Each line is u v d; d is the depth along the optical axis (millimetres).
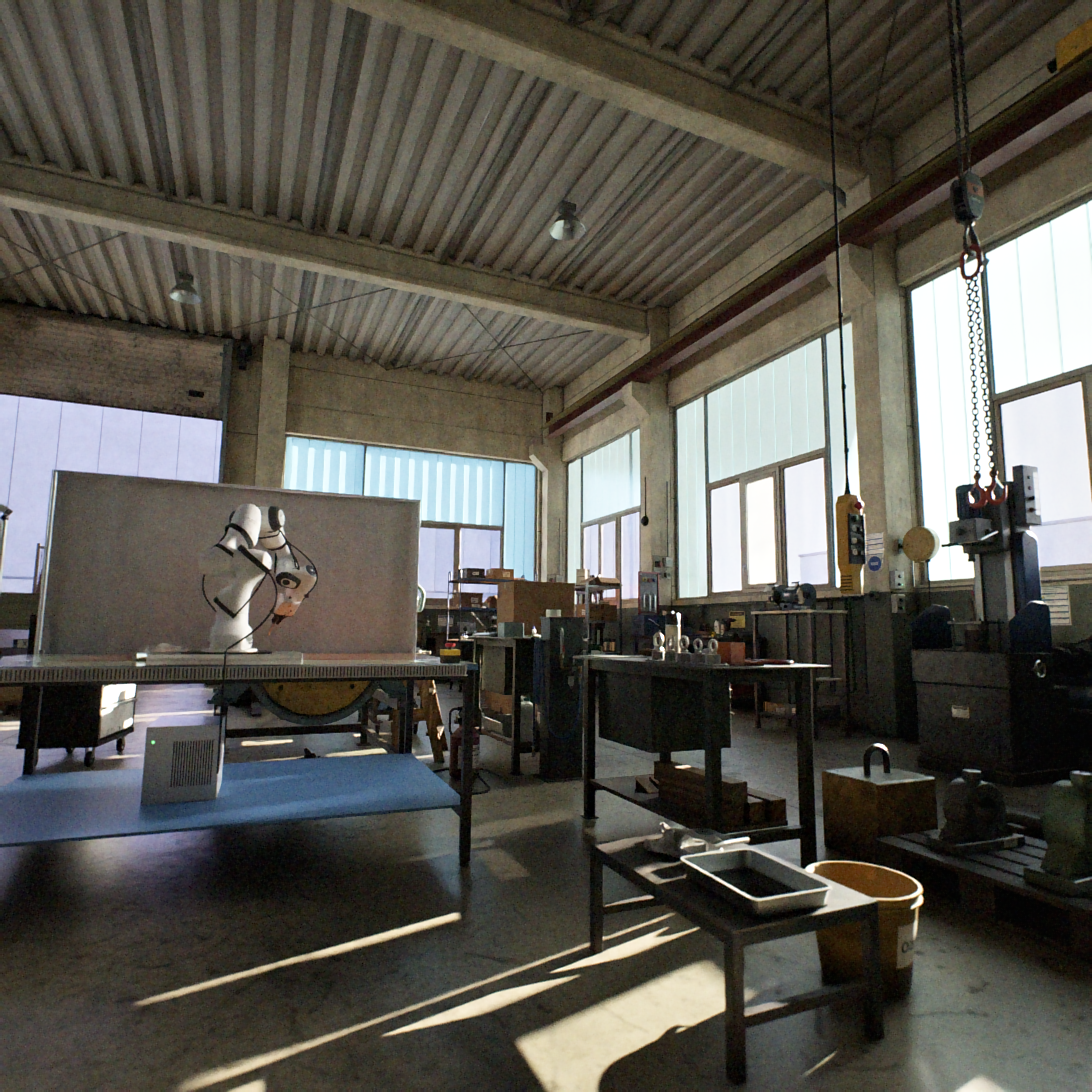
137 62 6125
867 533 6569
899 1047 1535
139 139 7015
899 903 1740
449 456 13428
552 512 13767
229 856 2768
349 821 3292
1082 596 5159
